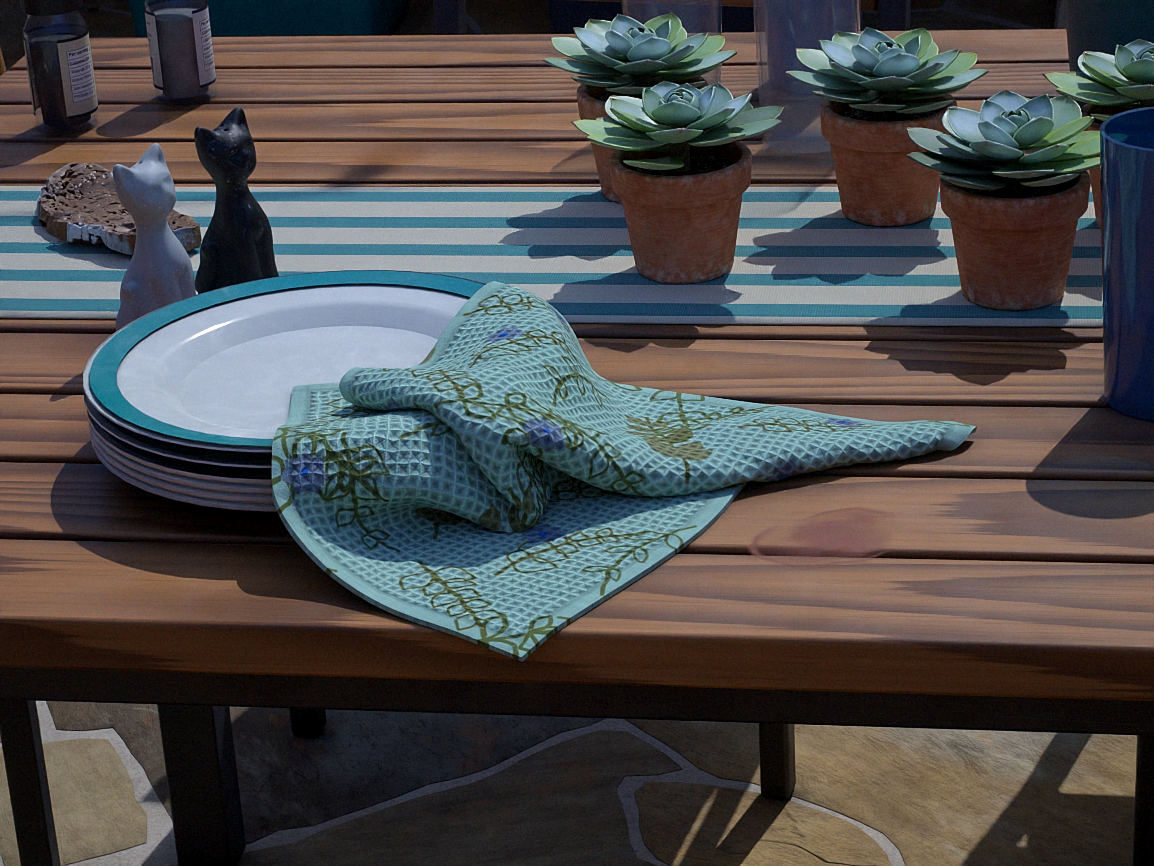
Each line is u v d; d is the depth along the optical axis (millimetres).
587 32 1765
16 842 2490
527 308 1464
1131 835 2405
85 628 1279
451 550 1317
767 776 2480
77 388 1539
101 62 2151
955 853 2393
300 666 1270
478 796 2520
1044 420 1428
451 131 1940
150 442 1354
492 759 2580
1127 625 1220
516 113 1971
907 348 1528
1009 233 1539
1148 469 1367
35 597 1301
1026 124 1530
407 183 1848
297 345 1485
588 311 1601
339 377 1440
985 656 1213
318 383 1433
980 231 1546
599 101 1738
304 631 1261
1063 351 1512
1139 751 2255
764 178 1810
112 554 1340
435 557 1311
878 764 2536
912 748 2559
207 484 1336
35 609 1290
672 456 1362
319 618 1266
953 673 1219
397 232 1746
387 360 1458
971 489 1356
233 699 1368
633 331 1573
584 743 2598
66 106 1970
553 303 1616
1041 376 1482
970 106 1929
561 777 2543
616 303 1611
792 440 1380
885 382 1485
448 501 1319
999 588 1258
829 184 1791
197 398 1423
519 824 2472
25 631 1285
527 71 2067
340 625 1260
